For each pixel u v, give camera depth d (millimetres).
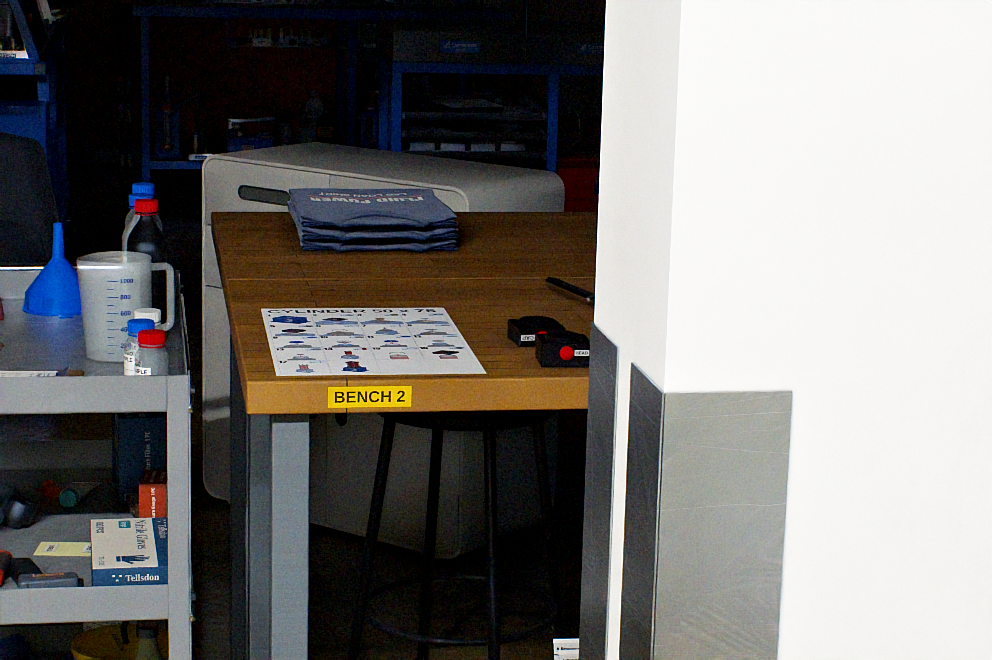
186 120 11130
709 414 942
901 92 926
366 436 4876
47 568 3203
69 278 3561
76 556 3262
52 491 3562
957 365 959
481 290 3335
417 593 4591
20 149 5251
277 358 2825
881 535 970
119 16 9961
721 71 910
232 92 11140
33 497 3562
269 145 10218
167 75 10180
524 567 4785
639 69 978
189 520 2975
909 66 924
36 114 7043
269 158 4986
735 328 937
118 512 3492
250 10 10011
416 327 3044
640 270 980
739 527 956
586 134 11514
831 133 925
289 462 2762
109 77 11015
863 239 938
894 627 981
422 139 7820
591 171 7985
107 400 2921
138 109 11076
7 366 3170
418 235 3654
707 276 929
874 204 935
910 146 932
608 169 1045
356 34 10204
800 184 927
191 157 10134
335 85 11224
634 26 987
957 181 940
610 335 1044
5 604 2959
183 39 11038
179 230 9154
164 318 3349
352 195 3914
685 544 953
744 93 914
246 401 2711
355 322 3067
